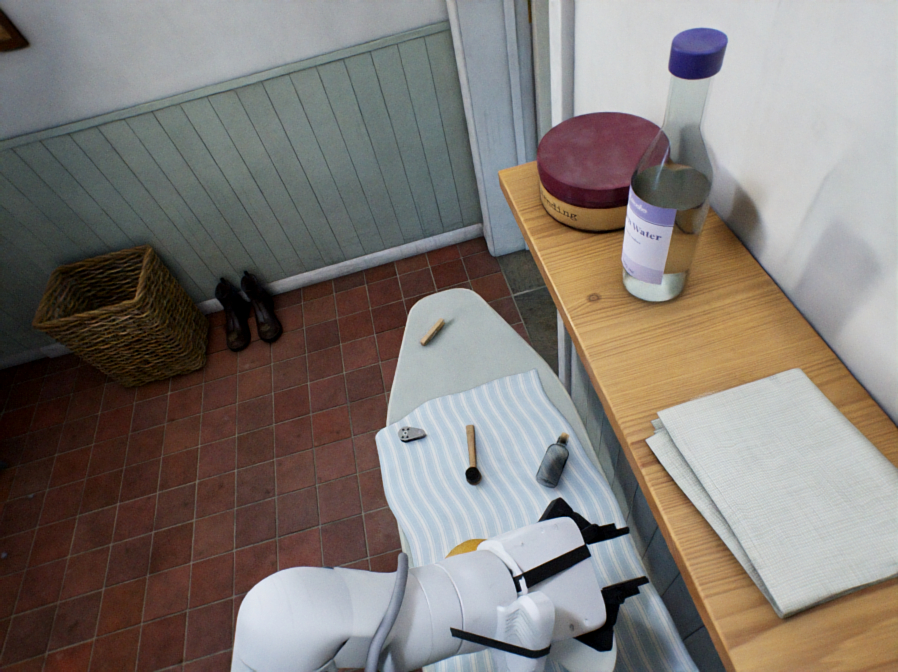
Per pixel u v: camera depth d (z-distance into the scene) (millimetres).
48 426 2350
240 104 1890
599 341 486
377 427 2093
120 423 2298
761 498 375
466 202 2461
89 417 2344
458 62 1808
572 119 589
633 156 538
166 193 2085
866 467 376
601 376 465
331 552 1833
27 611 1882
